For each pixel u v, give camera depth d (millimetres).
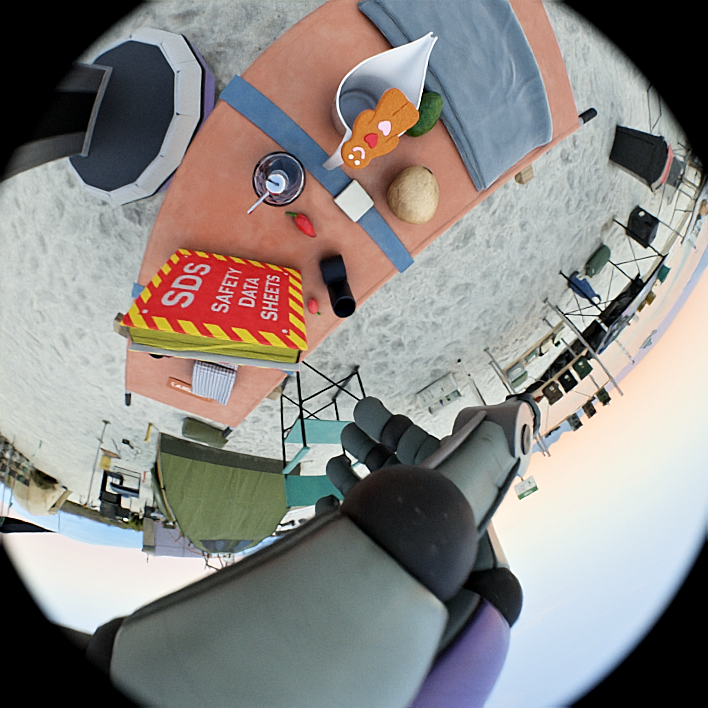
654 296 823
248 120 239
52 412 1003
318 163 336
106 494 2103
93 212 426
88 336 793
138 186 367
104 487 2286
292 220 413
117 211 497
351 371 1731
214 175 292
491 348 2056
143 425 1608
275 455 2724
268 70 177
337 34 146
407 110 195
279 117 251
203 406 787
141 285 376
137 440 1788
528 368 2881
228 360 317
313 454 2971
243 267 414
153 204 568
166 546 4415
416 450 65
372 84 206
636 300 844
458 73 199
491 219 1006
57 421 1119
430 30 131
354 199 399
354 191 386
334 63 193
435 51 167
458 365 2113
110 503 2078
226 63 295
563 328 1526
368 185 392
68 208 324
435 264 1184
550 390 1502
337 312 515
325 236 458
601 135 457
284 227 419
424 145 337
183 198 296
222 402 678
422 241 511
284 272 466
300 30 128
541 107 212
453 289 1356
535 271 1377
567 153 644
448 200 436
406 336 1591
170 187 268
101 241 533
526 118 253
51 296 490
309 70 196
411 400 2404
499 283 1400
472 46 145
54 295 502
